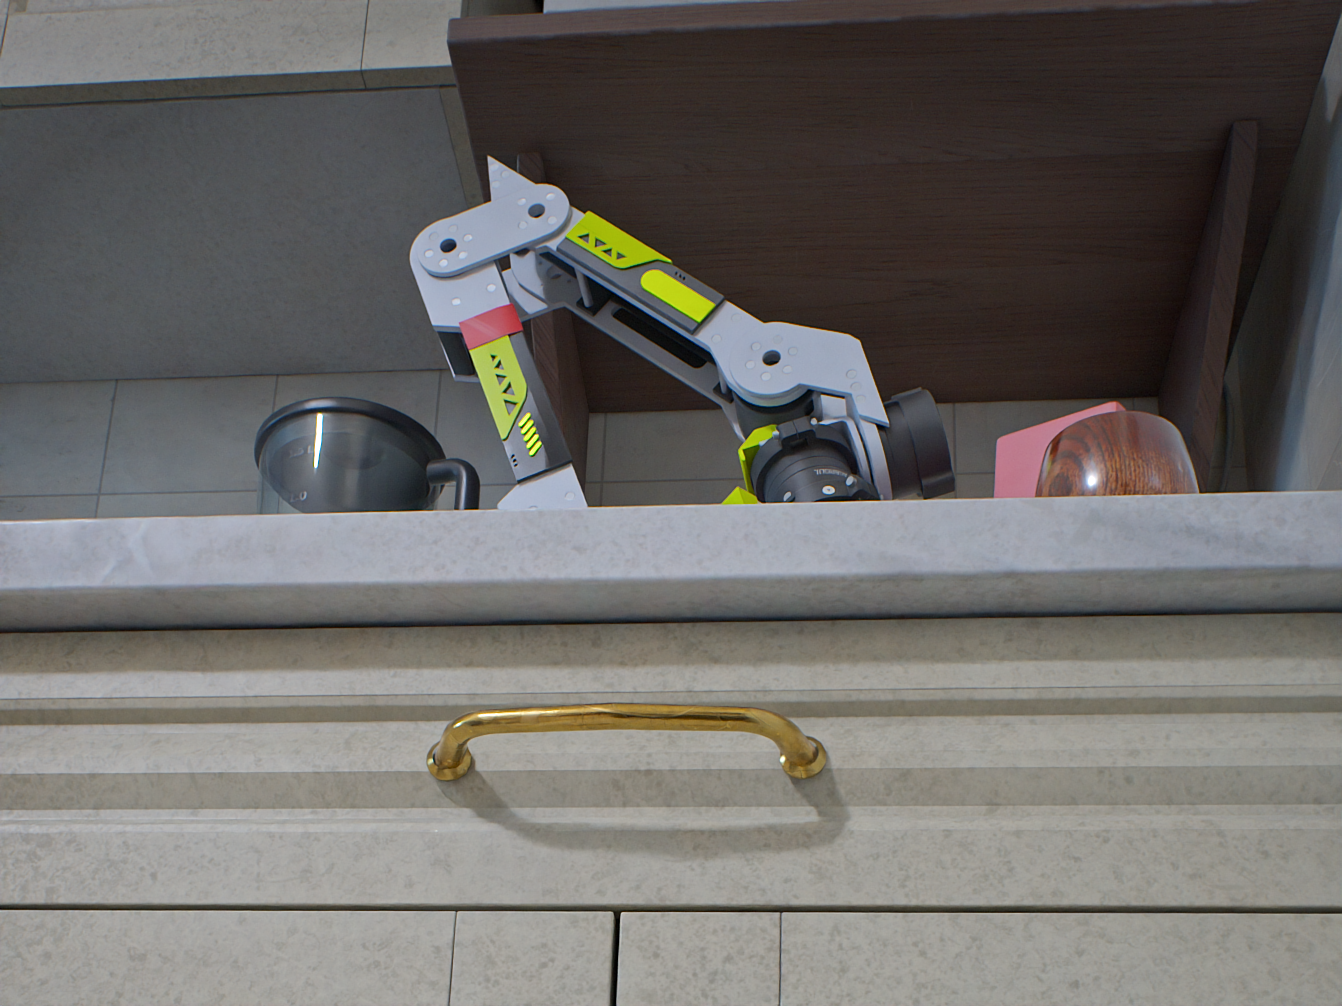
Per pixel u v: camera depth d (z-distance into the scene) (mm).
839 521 817
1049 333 1475
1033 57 1220
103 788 851
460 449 1604
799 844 801
